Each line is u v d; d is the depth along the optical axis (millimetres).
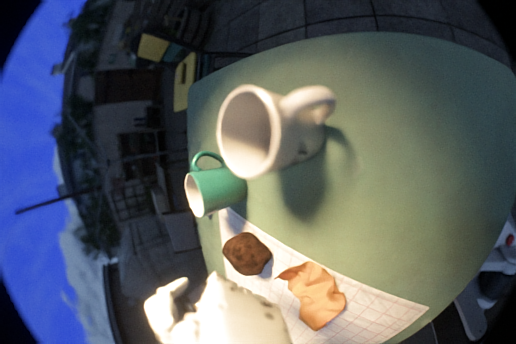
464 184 62
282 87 195
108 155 2853
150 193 3620
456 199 70
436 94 71
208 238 515
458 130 61
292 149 125
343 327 179
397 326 104
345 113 147
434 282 79
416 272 101
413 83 85
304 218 213
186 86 853
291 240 239
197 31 1319
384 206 133
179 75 814
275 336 71
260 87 221
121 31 1881
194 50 726
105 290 2154
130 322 1738
